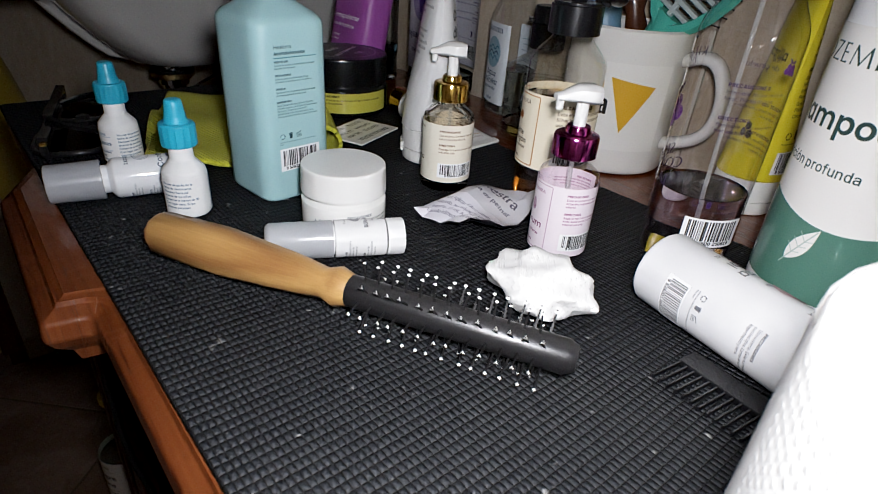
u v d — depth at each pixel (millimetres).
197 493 175
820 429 70
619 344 241
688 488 179
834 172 220
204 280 262
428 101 381
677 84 399
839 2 359
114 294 248
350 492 170
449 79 342
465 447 187
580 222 282
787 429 80
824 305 99
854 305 89
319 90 327
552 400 209
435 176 364
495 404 205
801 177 234
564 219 279
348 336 233
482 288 272
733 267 234
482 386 213
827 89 222
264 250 242
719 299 226
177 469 184
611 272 294
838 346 79
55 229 299
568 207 276
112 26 627
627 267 299
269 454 180
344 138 443
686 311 237
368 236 279
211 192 344
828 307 89
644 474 183
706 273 234
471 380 215
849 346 79
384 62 496
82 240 285
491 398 208
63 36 1033
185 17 660
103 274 260
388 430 191
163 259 275
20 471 1002
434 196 362
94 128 373
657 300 250
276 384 207
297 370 214
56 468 1011
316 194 290
